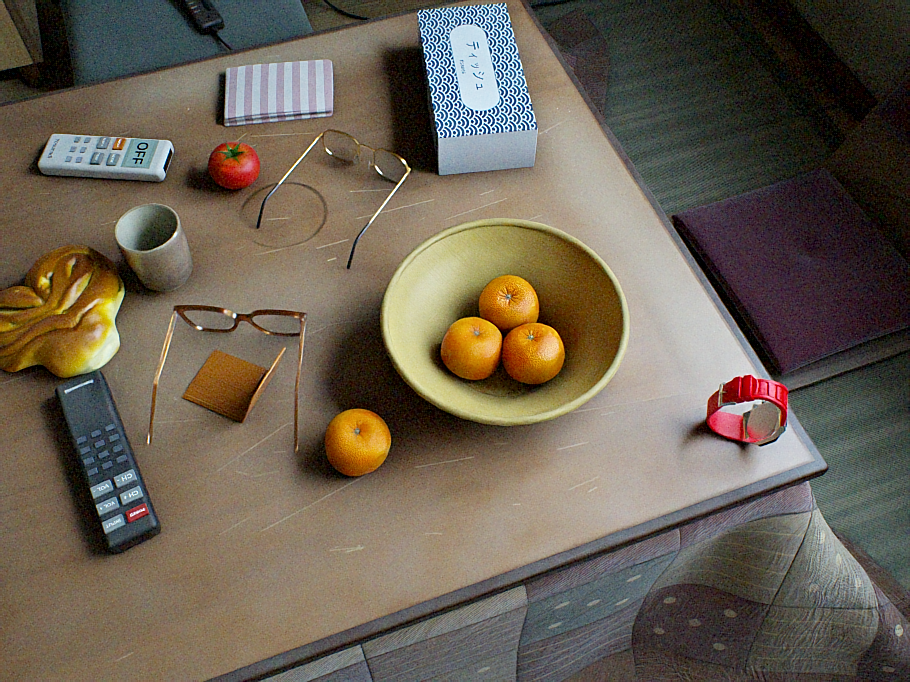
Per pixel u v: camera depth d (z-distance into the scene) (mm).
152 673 735
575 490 824
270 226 1001
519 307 872
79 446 827
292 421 864
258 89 1105
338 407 873
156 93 1123
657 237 992
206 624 757
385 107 1109
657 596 992
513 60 1065
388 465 838
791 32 1746
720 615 996
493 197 1025
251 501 818
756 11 1814
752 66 1716
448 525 806
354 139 1023
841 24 1614
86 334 874
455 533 801
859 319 1313
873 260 1369
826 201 1436
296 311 937
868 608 974
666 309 938
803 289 1338
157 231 943
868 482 1236
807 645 1013
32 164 1055
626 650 1072
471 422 864
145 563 786
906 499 1222
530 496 821
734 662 1049
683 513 812
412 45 1174
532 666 1002
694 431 858
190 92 1124
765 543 890
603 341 856
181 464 839
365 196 1026
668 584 972
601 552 796
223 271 966
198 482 829
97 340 879
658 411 870
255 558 789
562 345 854
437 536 800
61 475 833
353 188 1033
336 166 1053
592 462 840
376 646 777
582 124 1092
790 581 922
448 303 912
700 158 1581
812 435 1276
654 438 854
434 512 812
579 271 897
